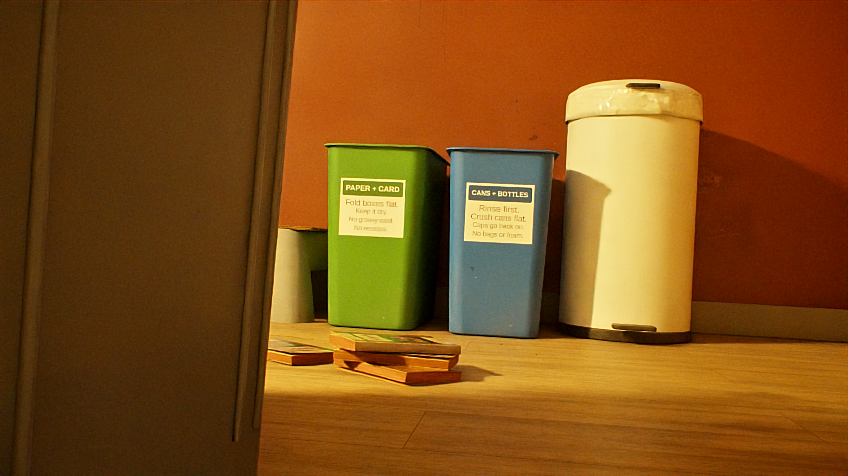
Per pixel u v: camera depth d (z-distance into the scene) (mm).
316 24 2238
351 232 1786
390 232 1771
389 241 1774
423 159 1773
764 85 2080
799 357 1659
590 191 1826
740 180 2085
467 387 1106
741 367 1457
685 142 1804
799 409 1066
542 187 1734
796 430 930
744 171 2084
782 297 2068
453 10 2189
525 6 2164
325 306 2179
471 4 2183
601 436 850
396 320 1776
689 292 1843
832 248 2053
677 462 758
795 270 2064
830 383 1315
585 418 938
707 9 2102
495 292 1748
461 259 1754
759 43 2083
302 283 1863
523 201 1734
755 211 2079
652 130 1775
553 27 2153
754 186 2080
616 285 1783
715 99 2096
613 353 1569
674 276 1793
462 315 1756
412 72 2201
